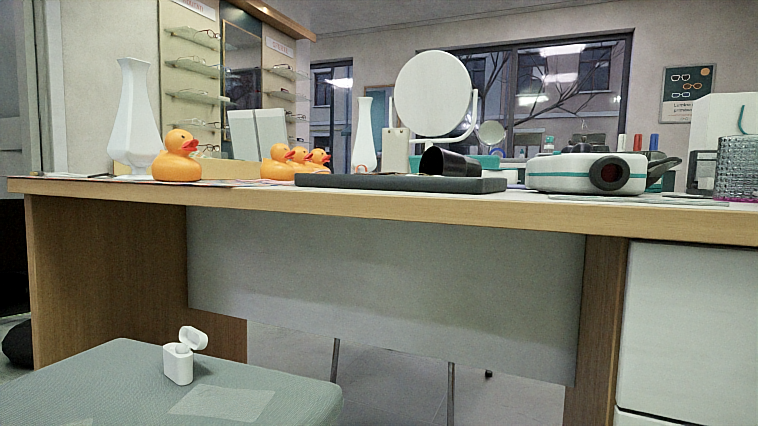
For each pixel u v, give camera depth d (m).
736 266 0.353
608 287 0.461
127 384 0.543
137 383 0.547
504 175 0.970
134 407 0.491
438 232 0.861
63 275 0.869
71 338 0.892
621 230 0.371
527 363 0.809
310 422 0.480
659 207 0.359
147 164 0.745
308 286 1.005
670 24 3.881
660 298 0.377
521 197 0.465
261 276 1.062
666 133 3.961
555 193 0.634
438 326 0.877
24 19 2.002
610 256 0.462
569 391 0.888
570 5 4.199
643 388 0.388
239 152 1.302
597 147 0.525
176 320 1.146
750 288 0.350
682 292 0.370
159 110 2.600
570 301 0.768
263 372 0.586
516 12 4.410
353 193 0.479
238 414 0.483
